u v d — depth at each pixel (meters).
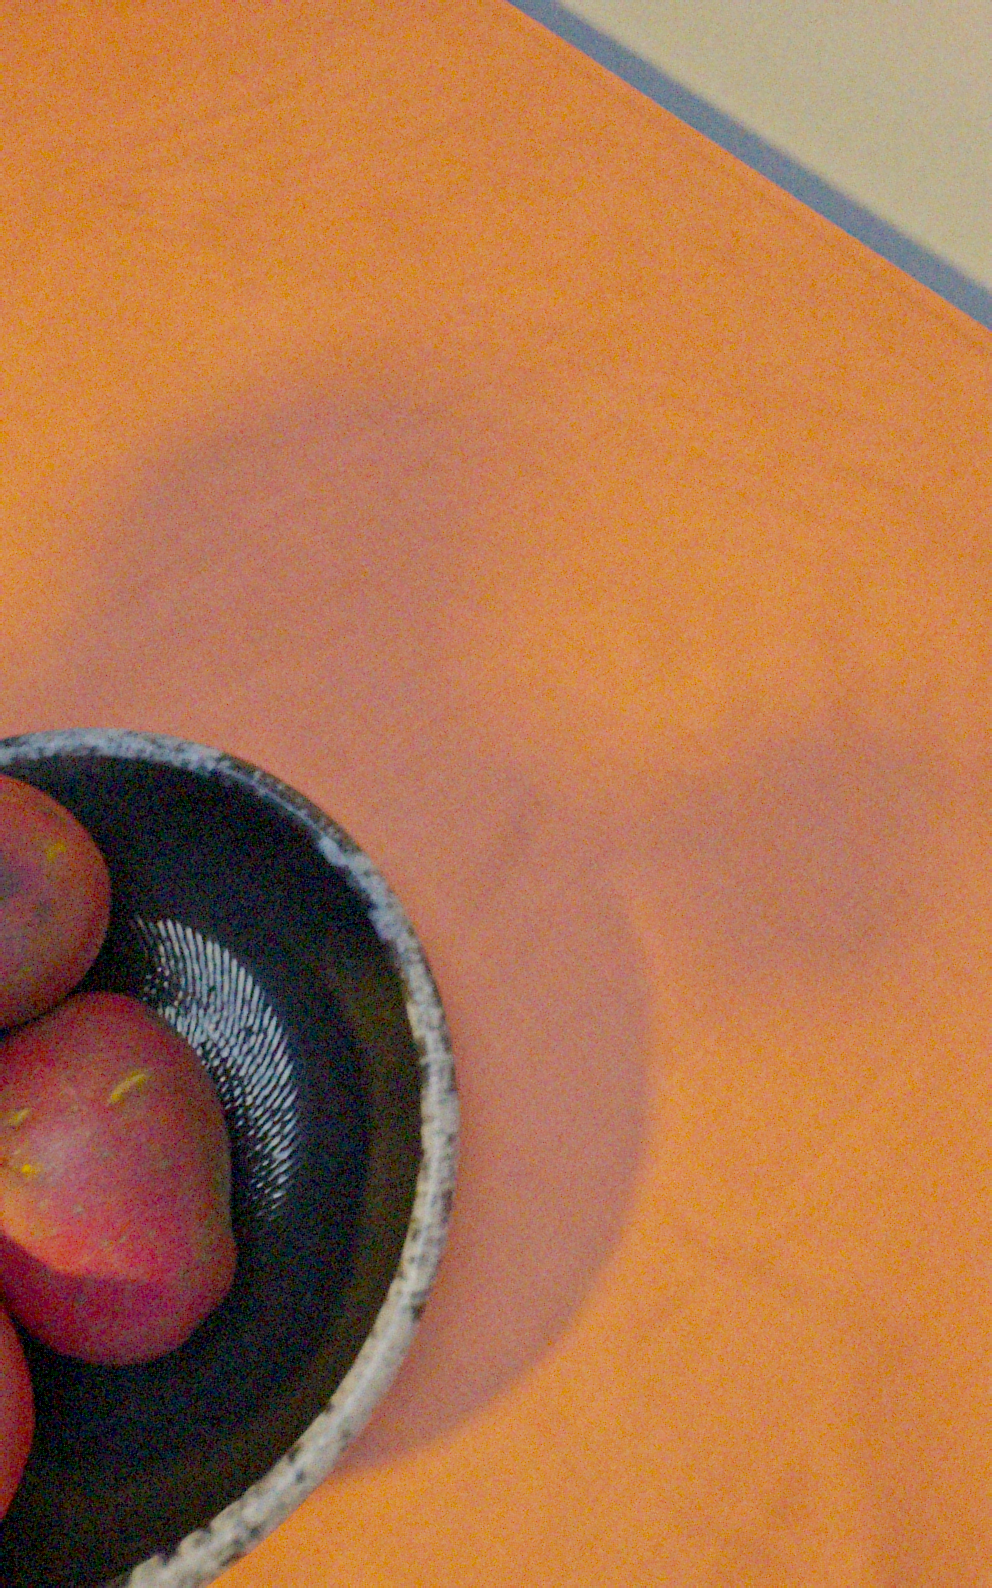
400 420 0.511
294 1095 0.361
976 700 0.444
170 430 0.509
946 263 0.651
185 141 0.597
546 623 0.461
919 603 0.464
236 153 0.593
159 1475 0.303
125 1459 0.310
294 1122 0.358
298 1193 0.347
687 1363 0.342
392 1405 0.338
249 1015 0.373
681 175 0.582
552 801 0.426
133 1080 0.306
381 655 0.455
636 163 0.586
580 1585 0.318
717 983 0.395
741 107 0.700
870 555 0.475
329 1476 0.330
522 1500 0.327
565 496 0.490
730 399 0.514
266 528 0.484
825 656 0.453
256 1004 0.375
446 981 0.396
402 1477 0.330
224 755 0.368
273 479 0.496
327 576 0.473
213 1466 0.298
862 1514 0.325
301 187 0.581
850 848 0.416
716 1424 0.335
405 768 0.432
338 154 0.592
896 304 0.540
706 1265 0.354
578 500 0.489
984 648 0.454
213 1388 0.320
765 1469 0.330
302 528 0.484
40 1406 0.322
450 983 0.395
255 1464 0.289
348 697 0.447
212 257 0.558
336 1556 0.321
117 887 0.391
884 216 0.665
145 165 0.589
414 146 0.594
